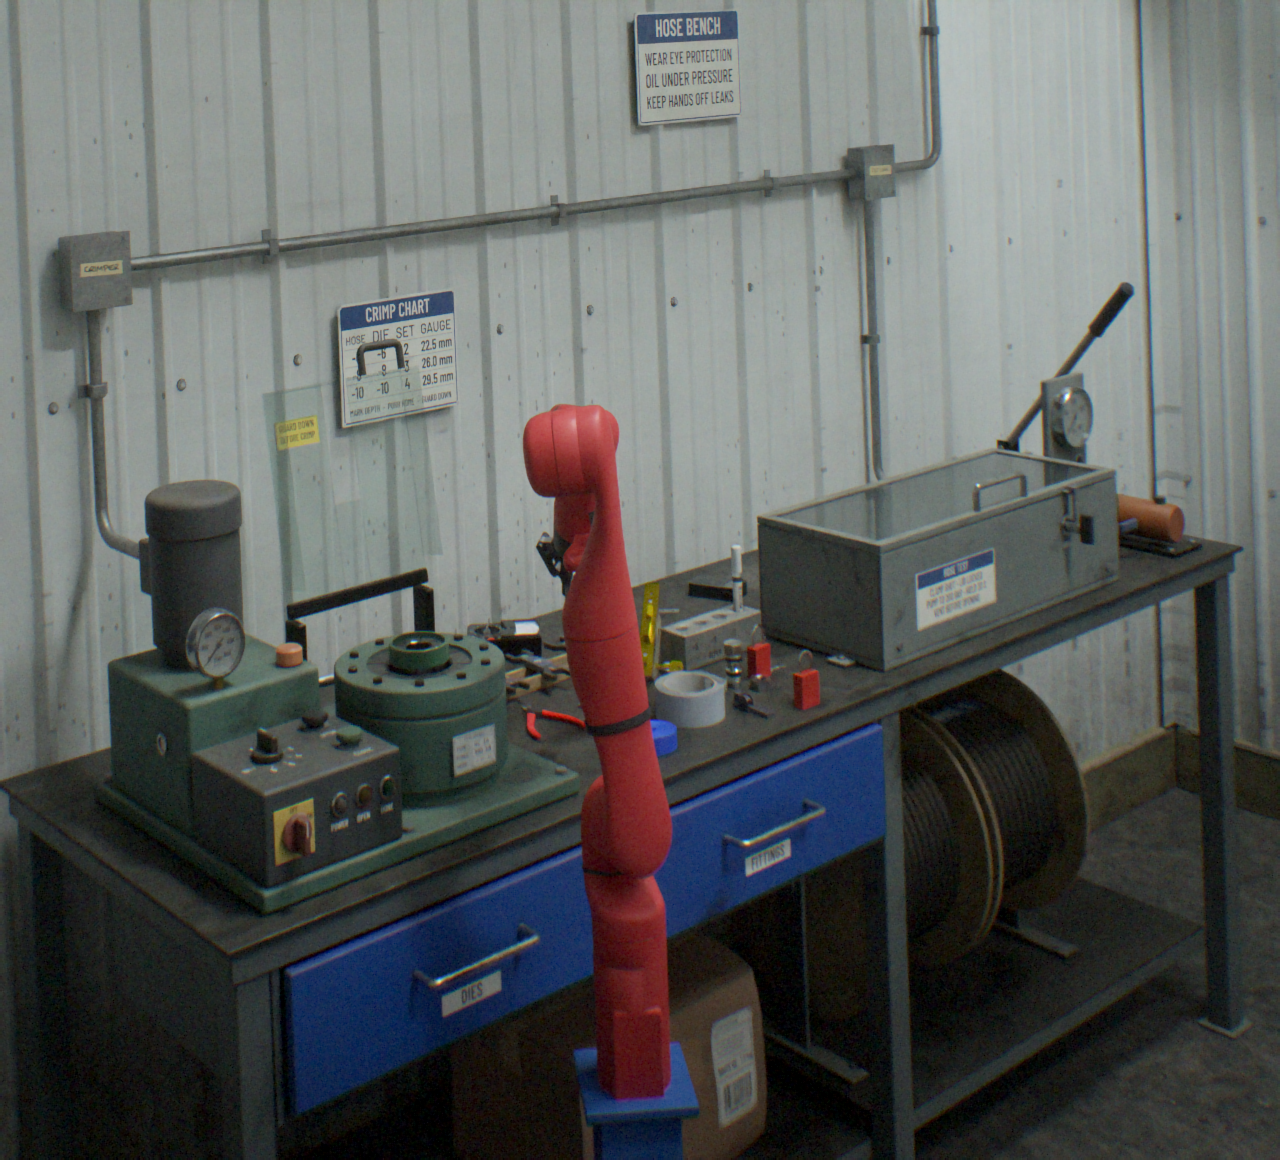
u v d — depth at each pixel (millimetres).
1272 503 4505
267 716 2482
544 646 3117
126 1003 2888
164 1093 2928
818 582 3093
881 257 4027
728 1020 2944
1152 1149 3227
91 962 2852
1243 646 4583
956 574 3103
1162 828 4494
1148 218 4673
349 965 2265
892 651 2998
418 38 3264
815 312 3890
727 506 3740
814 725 2821
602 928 2193
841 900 3179
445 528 3290
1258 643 4530
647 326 3606
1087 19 4552
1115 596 3315
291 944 2229
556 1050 2760
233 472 3019
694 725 2786
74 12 2850
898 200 4085
